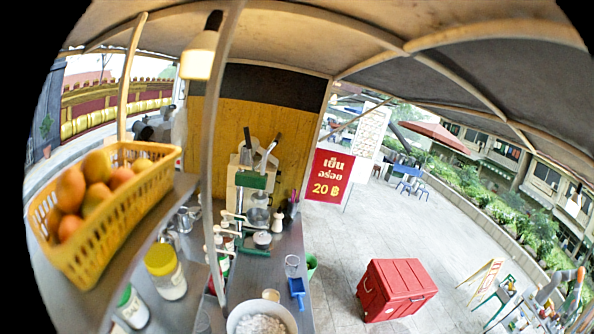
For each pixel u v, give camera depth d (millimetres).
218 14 227
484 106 540
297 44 561
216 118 1038
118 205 120
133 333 171
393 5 196
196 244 861
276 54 738
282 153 1230
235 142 1138
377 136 2789
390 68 591
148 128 795
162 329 230
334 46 522
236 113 1052
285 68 969
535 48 77
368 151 2885
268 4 241
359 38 405
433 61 342
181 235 868
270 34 475
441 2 129
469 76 356
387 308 1339
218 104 999
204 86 920
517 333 920
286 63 932
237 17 202
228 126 1080
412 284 1411
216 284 471
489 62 221
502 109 428
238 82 961
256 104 1051
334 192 1429
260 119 1101
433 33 220
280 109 1093
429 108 1235
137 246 142
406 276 1493
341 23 286
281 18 349
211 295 596
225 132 1094
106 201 97
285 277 878
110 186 140
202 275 413
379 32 302
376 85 1051
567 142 202
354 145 2807
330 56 654
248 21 353
